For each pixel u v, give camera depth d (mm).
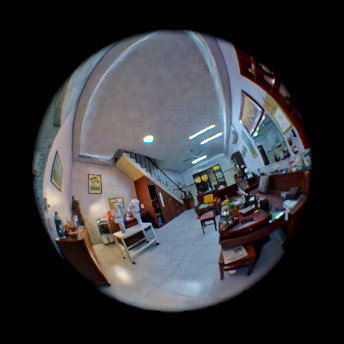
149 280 424
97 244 1223
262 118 758
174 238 1700
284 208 297
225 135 3336
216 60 445
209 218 1527
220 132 3379
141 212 3041
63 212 497
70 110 380
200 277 396
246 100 876
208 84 1184
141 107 1522
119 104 1216
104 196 2297
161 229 2549
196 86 1251
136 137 2422
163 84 1120
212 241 1099
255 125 1076
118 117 1511
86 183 1851
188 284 324
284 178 502
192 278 413
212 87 1260
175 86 1215
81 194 1572
